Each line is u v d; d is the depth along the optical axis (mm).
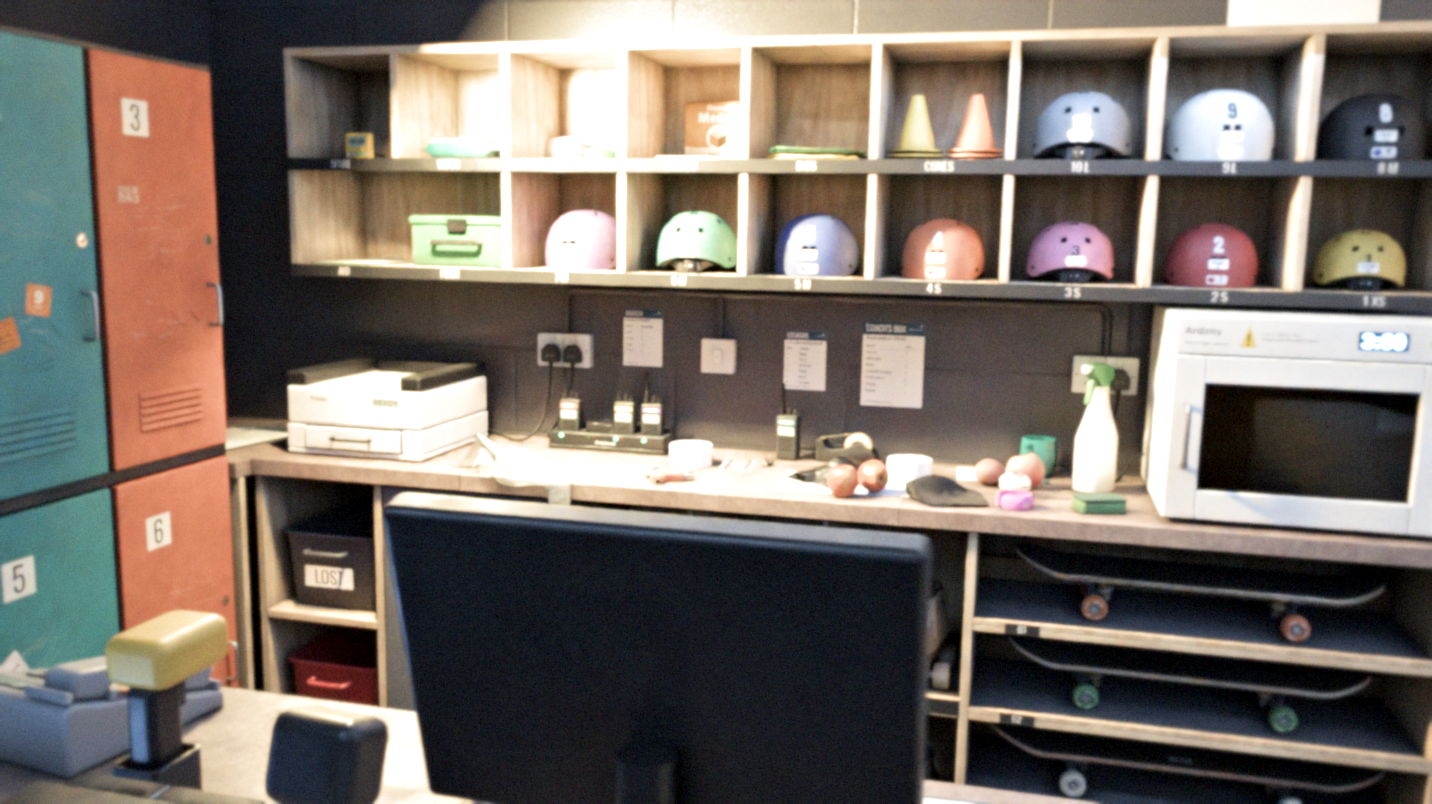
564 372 3009
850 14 2802
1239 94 2406
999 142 2746
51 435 2224
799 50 2605
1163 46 2345
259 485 2826
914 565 685
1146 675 2428
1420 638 2342
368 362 3098
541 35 3003
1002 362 2829
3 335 2106
